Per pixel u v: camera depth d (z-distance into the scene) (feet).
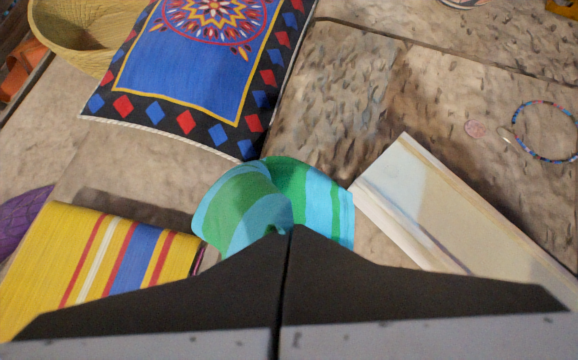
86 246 1.216
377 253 0.803
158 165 1.496
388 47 1.022
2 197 2.015
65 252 1.203
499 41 1.057
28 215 1.883
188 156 1.520
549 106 0.983
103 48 2.393
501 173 0.898
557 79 1.020
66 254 1.202
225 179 0.678
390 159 0.783
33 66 2.747
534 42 1.065
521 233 0.715
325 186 0.803
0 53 2.888
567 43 1.073
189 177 1.486
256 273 0.190
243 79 1.367
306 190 0.828
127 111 1.375
